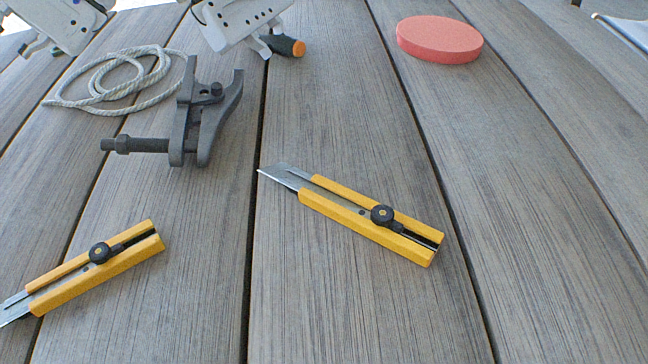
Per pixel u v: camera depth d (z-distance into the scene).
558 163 0.422
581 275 0.316
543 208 0.374
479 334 0.283
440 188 0.416
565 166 0.418
